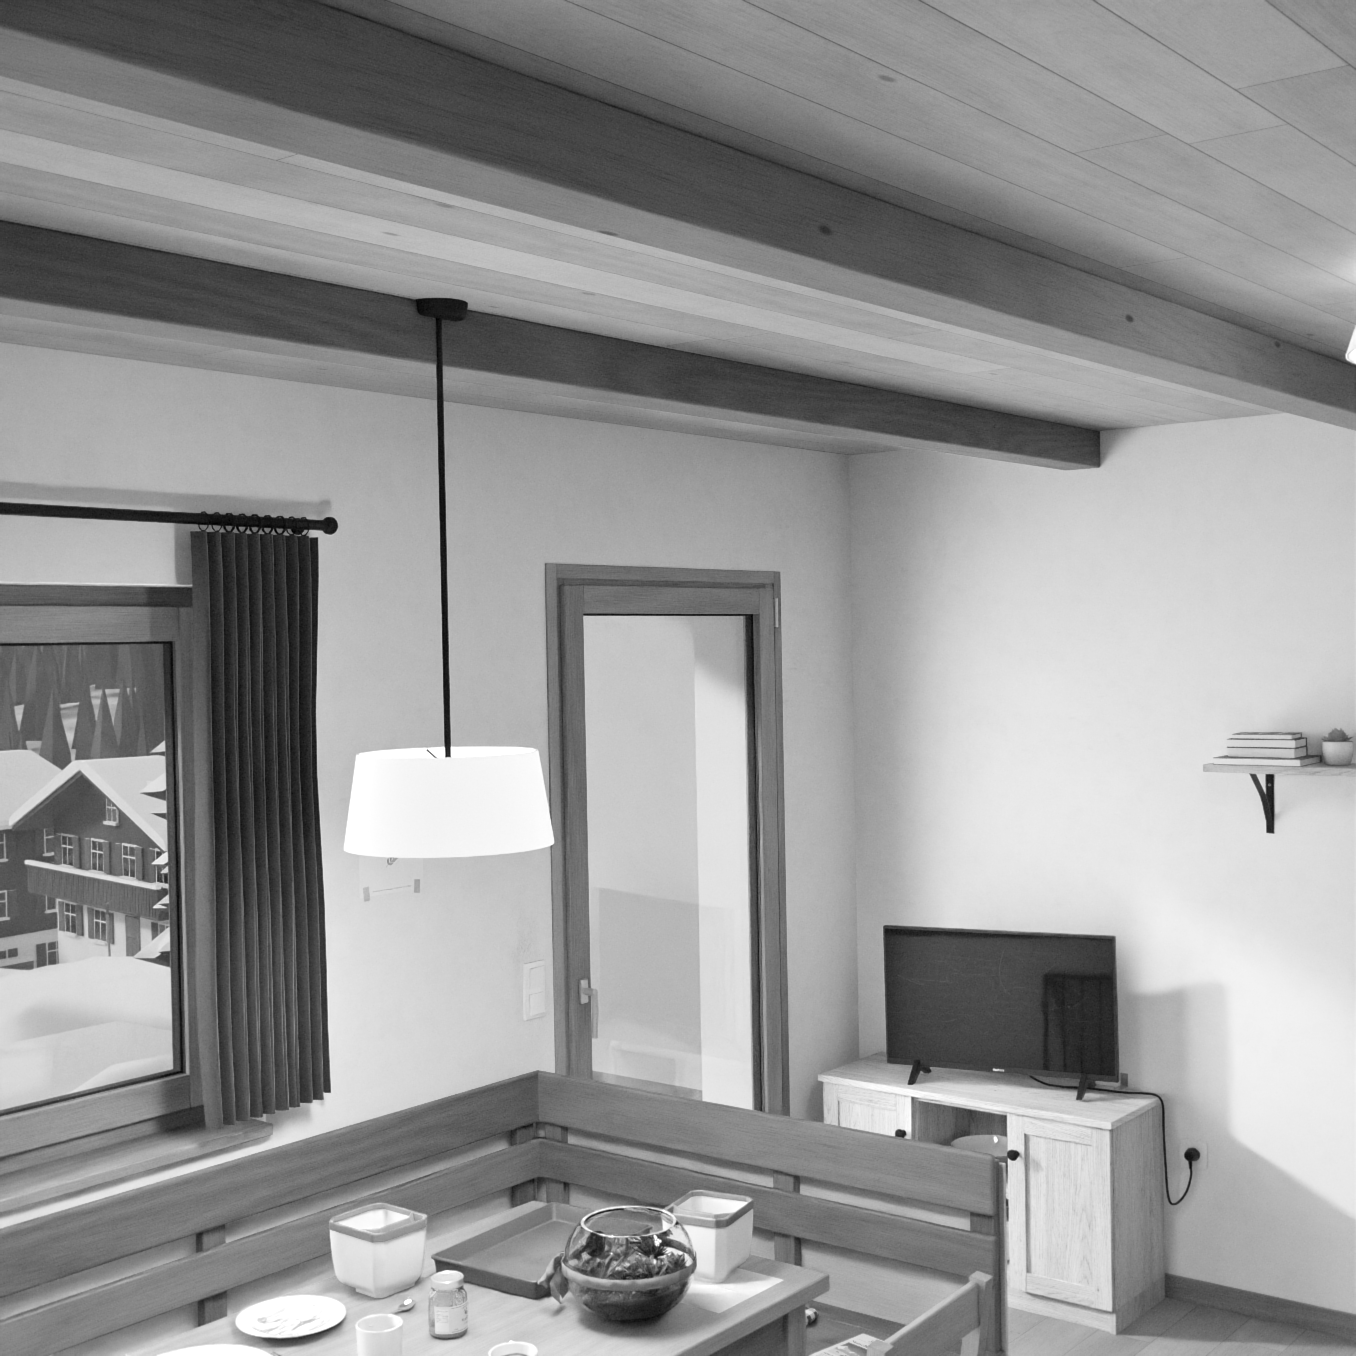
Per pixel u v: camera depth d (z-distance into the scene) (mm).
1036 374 4190
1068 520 5440
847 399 4259
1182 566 5216
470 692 4527
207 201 2439
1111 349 3159
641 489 5071
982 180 2406
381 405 4291
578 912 4824
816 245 2367
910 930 5500
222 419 3922
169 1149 3794
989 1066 5396
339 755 4184
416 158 1845
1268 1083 5098
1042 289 2888
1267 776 5072
